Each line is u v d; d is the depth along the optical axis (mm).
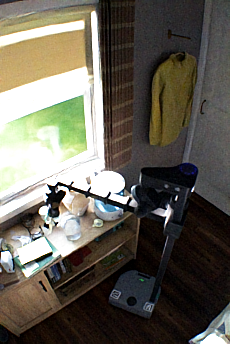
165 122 1872
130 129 1702
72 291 1831
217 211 2552
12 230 1516
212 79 1972
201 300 1832
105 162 1774
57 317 1742
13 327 1463
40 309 1579
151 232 2378
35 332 1631
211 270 2039
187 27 1655
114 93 1429
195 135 2410
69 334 1640
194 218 2493
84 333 1651
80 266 1681
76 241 1469
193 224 2436
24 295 1365
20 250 1342
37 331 1639
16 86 1141
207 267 2065
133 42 1318
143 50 1518
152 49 1562
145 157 2164
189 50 1810
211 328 1154
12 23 927
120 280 1842
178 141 2402
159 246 2256
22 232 1508
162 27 1507
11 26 960
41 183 1621
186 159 2616
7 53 1021
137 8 1302
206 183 2566
